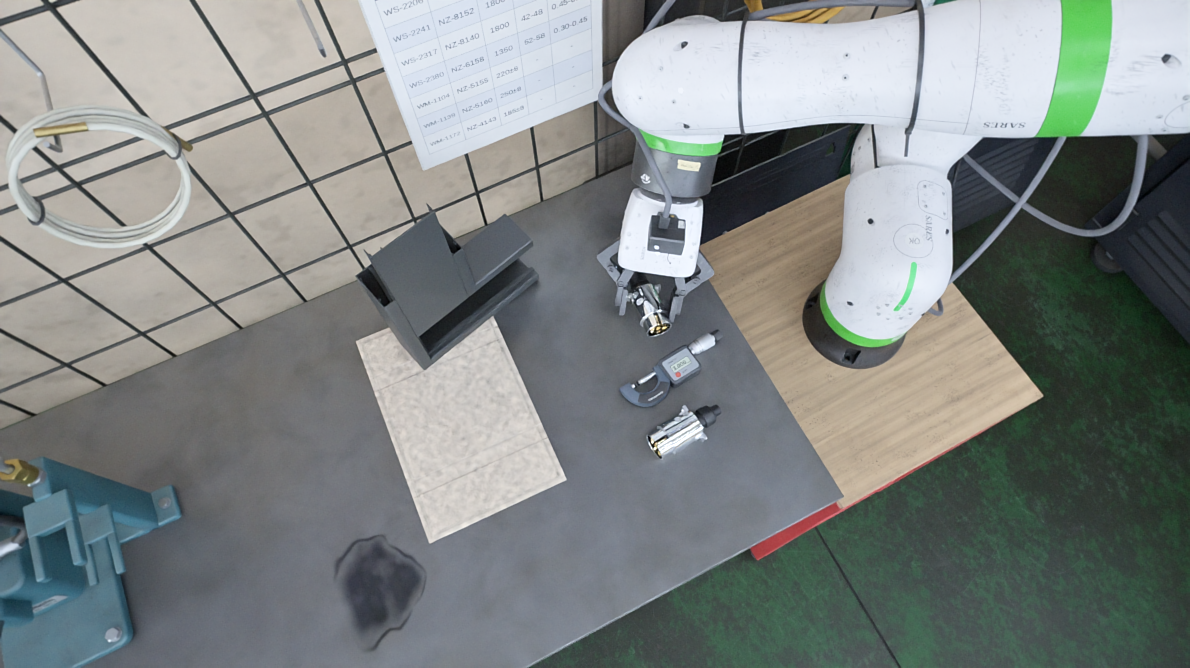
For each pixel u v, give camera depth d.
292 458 0.974
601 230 1.100
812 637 1.643
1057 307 1.941
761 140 1.533
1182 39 0.587
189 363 1.026
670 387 1.006
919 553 1.709
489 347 1.026
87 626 0.886
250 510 0.949
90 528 0.817
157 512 0.939
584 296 1.059
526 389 1.007
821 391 1.140
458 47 0.836
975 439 1.809
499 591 0.908
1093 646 1.633
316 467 0.969
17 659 0.873
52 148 0.603
